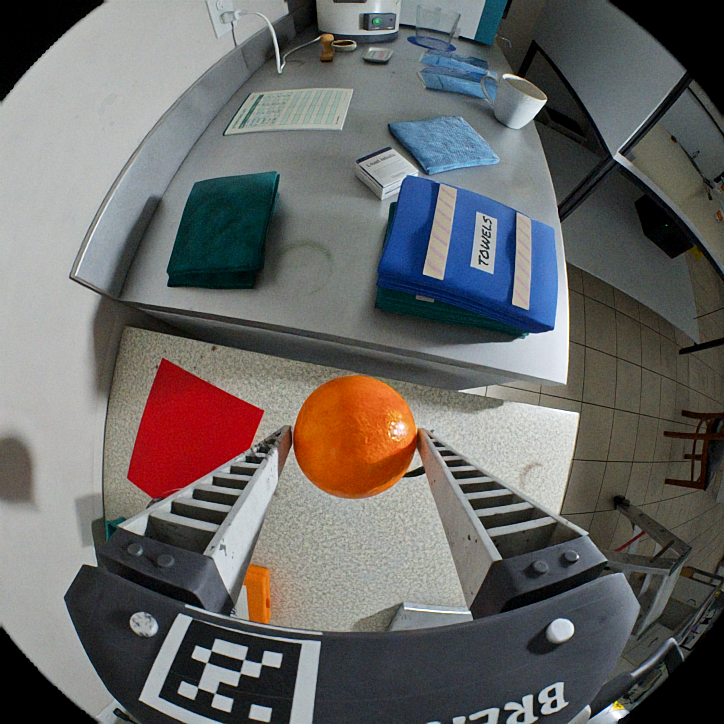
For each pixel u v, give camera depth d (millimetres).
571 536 59
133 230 318
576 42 315
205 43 232
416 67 416
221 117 382
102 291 293
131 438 343
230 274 322
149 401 351
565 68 480
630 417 1218
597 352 1264
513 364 327
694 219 410
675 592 569
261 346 533
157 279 334
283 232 344
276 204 350
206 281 321
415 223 263
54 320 222
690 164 522
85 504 283
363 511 340
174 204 352
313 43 437
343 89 388
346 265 339
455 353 327
